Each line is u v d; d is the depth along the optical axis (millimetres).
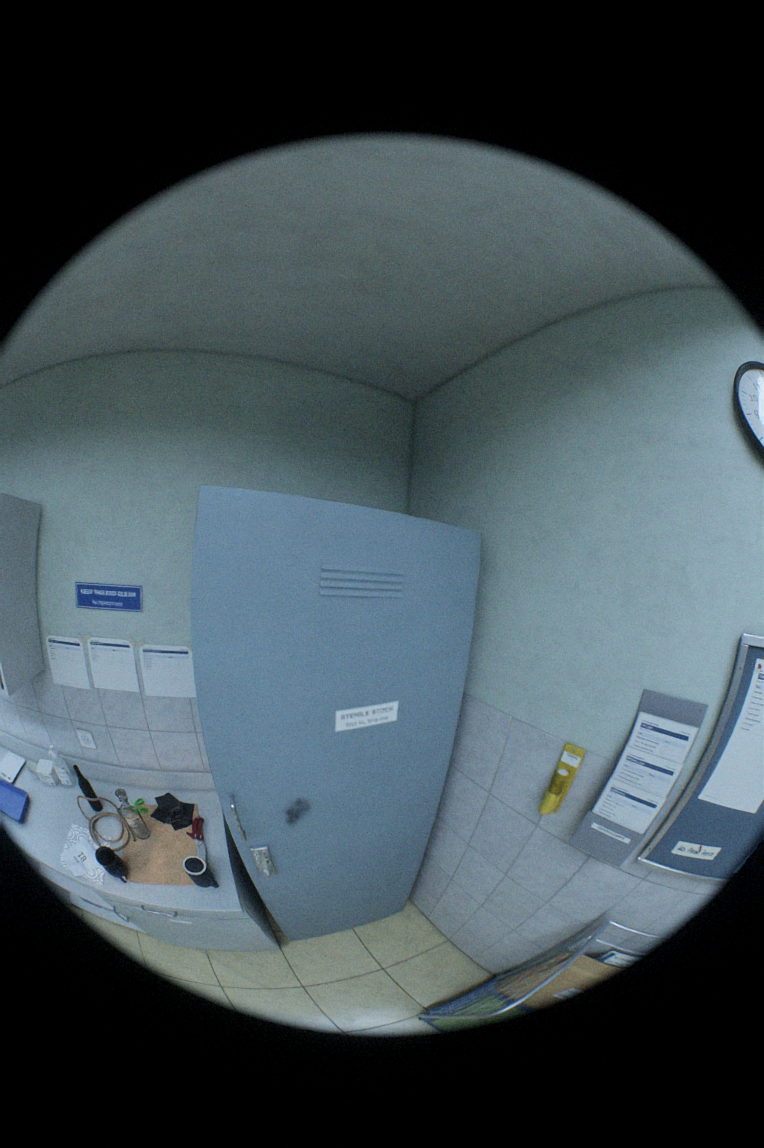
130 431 625
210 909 284
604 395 447
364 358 868
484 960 350
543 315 492
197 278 330
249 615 453
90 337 308
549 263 283
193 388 717
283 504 465
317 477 1004
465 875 677
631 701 411
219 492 408
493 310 536
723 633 248
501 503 770
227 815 429
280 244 298
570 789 480
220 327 592
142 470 681
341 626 539
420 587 623
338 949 509
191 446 760
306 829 526
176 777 757
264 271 390
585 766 466
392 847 678
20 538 345
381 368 931
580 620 550
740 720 160
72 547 561
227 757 436
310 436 971
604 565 502
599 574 513
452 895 692
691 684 296
